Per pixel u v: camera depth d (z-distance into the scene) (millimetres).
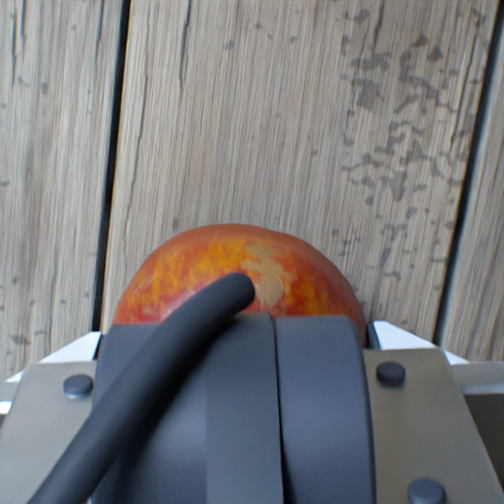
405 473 144
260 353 140
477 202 267
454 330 277
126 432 125
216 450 130
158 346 132
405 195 266
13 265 272
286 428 133
